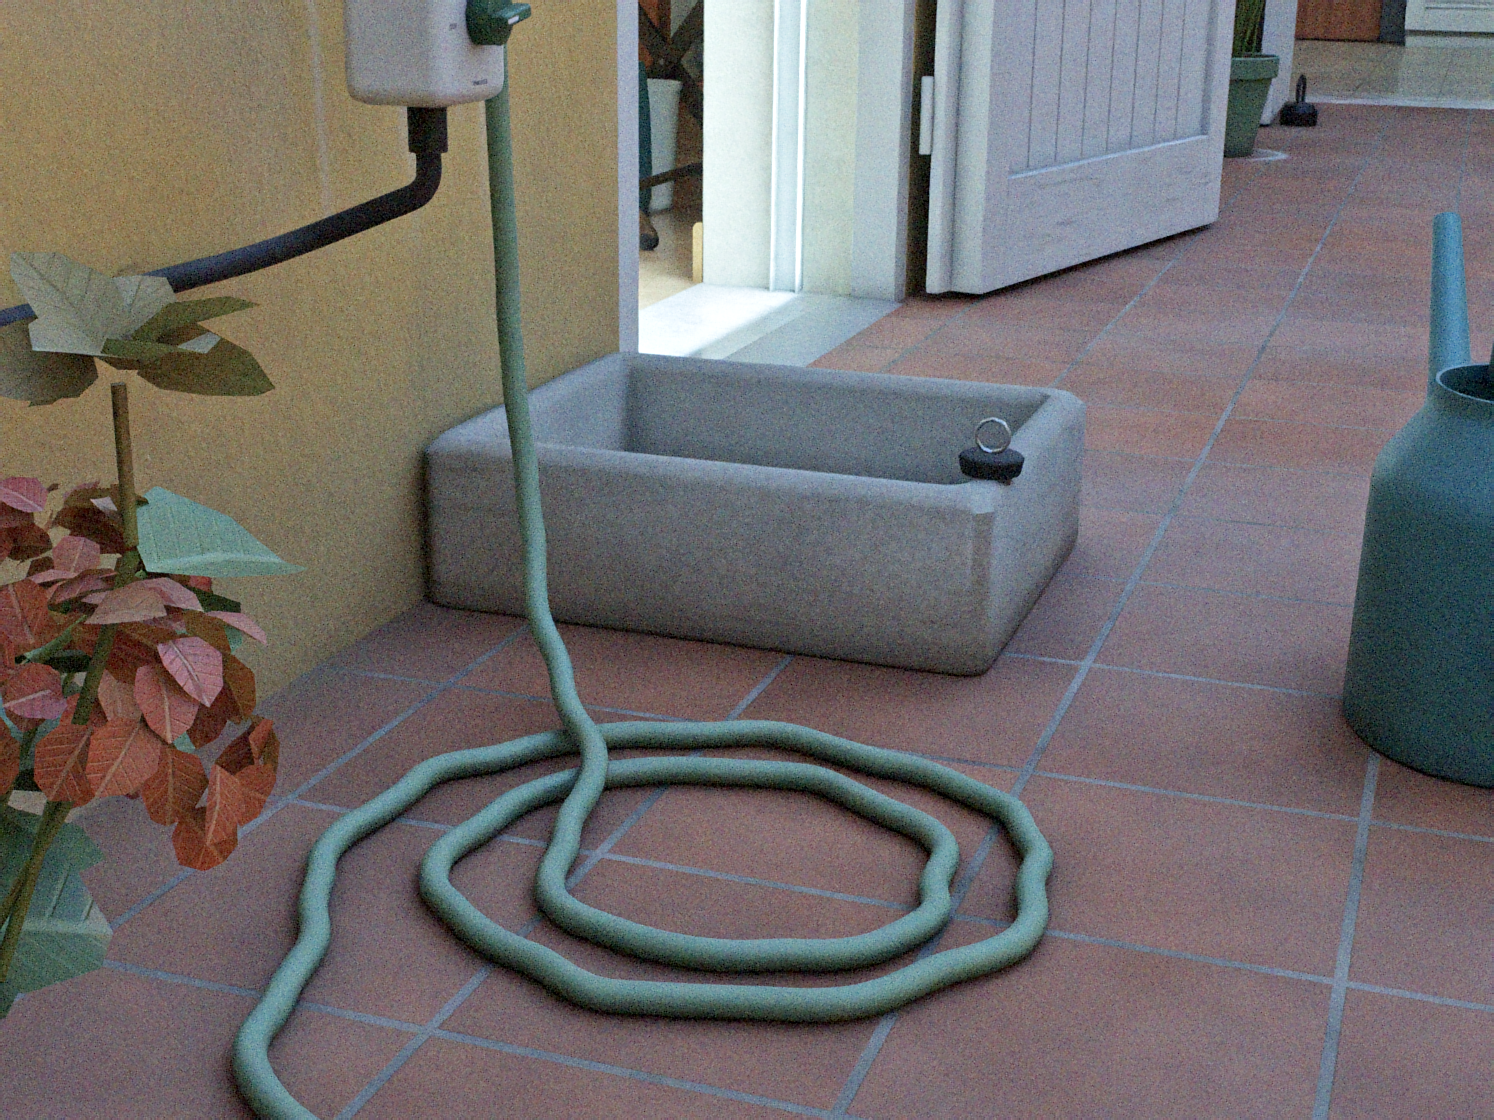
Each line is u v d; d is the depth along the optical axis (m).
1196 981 0.998
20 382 0.336
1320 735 1.302
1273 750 1.277
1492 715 1.208
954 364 2.370
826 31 2.714
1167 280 2.942
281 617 1.347
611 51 1.752
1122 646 1.457
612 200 1.791
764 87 2.766
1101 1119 0.882
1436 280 1.515
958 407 1.677
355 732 1.287
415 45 1.137
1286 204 3.751
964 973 0.988
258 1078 0.876
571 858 1.096
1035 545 1.510
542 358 1.690
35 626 0.354
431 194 1.212
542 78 1.629
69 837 0.495
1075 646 1.455
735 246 2.845
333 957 1.010
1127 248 3.144
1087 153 2.994
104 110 1.114
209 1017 0.954
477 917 1.019
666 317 2.626
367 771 1.229
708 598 1.439
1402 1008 0.975
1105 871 1.112
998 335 2.538
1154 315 2.680
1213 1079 0.913
